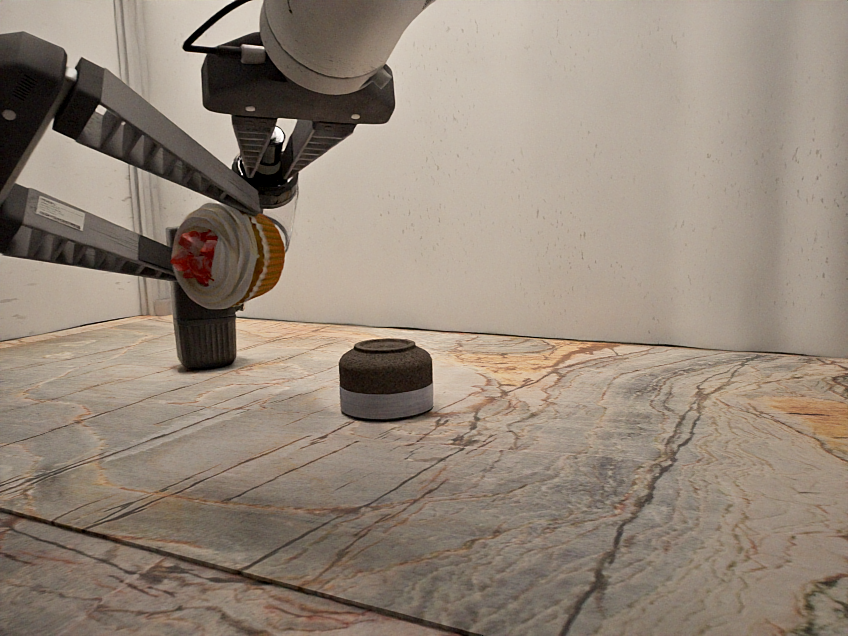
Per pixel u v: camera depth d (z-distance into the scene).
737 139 0.863
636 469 0.522
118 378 0.833
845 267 0.830
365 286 1.125
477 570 0.389
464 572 0.387
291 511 0.468
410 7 0.389
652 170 0.919
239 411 0.691
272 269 0.488
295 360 0.899
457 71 1.014
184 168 0.449
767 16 0.834
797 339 0.870
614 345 0.933
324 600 0.369
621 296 0.957
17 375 0.861
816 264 0.845
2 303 1.098
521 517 0.450
